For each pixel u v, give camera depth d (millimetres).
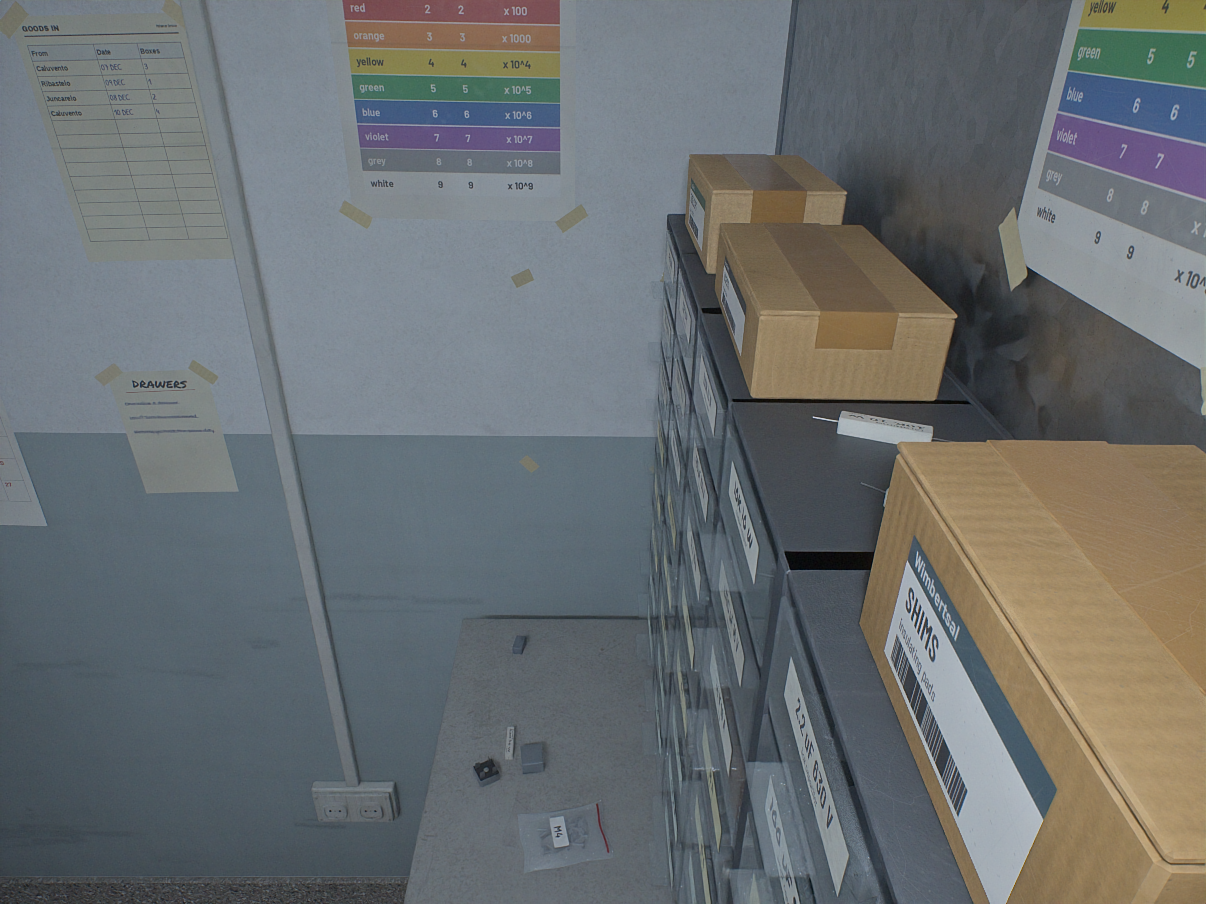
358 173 1063
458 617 1436
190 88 1012
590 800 1039
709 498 633
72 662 1483
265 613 1429
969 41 508
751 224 624
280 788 1655
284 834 1727
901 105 619
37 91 1012
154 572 1383
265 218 1092
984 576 210
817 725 359
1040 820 181
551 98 1020
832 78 797
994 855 202
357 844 1746
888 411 470
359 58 996
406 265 1125
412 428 1250
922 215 578
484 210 1087
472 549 1363
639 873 954
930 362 468
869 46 691
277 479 1293
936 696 237
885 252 561
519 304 1153
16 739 1581
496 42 988
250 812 1692
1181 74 317
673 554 814
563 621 1334
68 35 982
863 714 272
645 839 992
